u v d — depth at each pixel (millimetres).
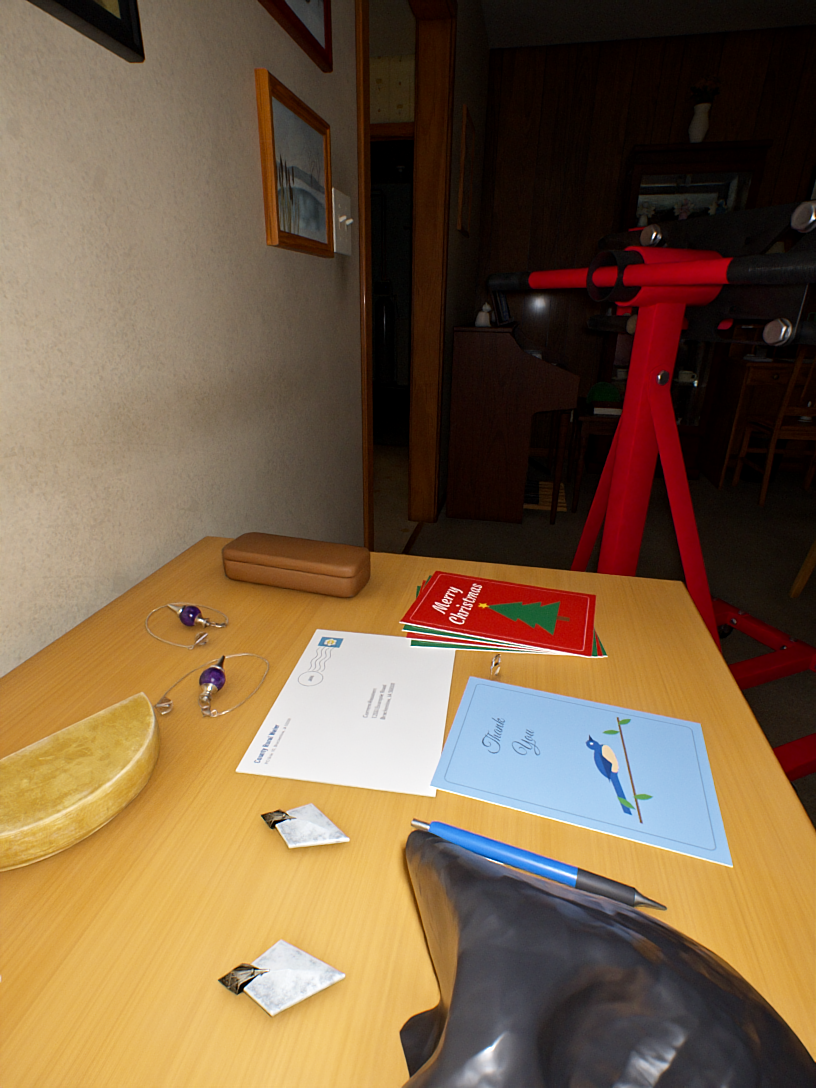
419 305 2637
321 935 289
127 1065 241
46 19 499
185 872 320
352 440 1472
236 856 329
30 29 485
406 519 3069
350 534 1532
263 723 430
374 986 268
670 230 1156
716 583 2412
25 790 335
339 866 324
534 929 211
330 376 1267
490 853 326
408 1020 255
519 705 452
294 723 431
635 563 1261
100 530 612
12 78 472
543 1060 189
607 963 214
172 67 662
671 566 2563
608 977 214
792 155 3433
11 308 487
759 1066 216
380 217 7703
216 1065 241
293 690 467
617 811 360
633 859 332
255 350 915
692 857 334
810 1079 224
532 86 3552
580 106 3541
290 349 1046
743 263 780
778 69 3309
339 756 400
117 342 612
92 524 600
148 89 627
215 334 797
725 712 453
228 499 873
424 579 661
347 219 1265
